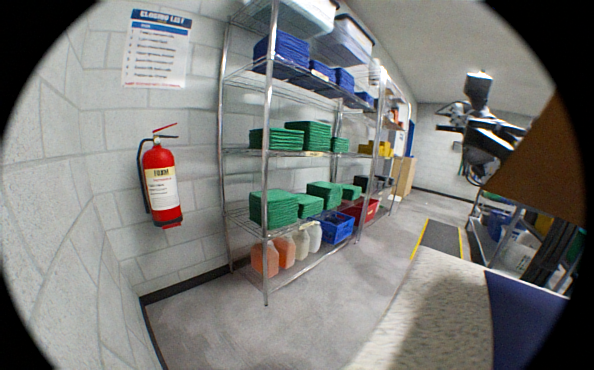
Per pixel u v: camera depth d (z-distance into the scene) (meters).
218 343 0.743
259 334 0.829
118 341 0.302
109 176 0.617
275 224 0.907
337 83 0.919
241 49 0.815
